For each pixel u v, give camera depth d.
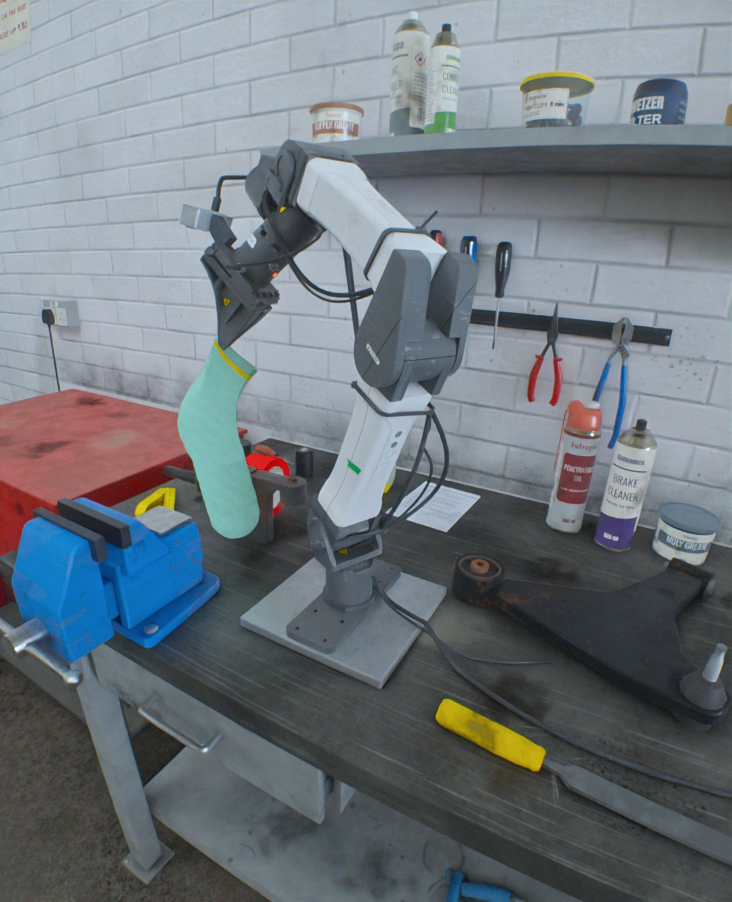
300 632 0.610
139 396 1.597
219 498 0.758
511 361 1.000
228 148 1.156
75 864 1.079
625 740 0.501
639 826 0.414
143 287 1.437
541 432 1.015
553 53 0.794
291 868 0.950
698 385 0.852
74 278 1.582
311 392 1.261
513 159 0.767
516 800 0.440
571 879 0.386
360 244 0.479
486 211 0.932
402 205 1.005
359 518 0.614
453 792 0.448
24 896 0.997
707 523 0.799
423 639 0.642
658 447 0.916
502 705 0.542
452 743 0.498
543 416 1.003
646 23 0.717
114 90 1.267
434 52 0.748
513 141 0.683
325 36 0.964
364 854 0.983
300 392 1.278
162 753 1.386
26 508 0.981
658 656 0.569
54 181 1.492
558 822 0.420
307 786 0.617
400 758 0.480
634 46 0.736
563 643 0.603
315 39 0.975
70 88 1.342
